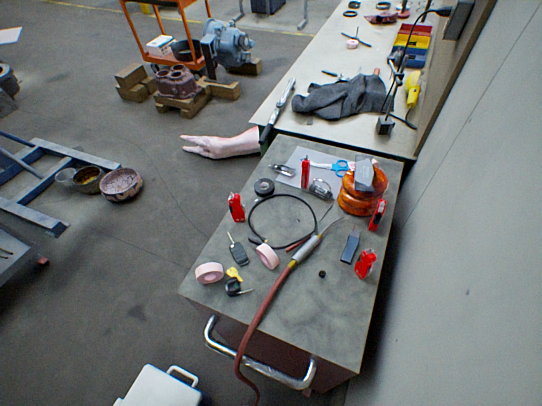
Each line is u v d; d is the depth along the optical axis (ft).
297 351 2.239
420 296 1.790
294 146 3.423
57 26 15.120
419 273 1.966
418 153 3.546
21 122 9.714
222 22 9.506
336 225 2.692
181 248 6.322
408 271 2.279
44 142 8.478
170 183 7.586
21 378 4.888
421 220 2.380
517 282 0.906
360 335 2.082
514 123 1.272
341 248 2.537
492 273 1.061
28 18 15.989
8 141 9.079
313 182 2.816
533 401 0.715
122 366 4.908
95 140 8.917
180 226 6.696
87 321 5.418
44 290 5.859
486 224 1.226
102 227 6.789
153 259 6.183
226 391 4.604
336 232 2.644
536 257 0.858
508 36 1.724
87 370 4.900
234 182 7.491
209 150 7.920
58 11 16.560
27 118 9.852
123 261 6.187
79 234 6.694
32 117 9.879
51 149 8.257
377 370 2.266
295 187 3.014
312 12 14.767
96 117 9.712
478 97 1.900
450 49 3.308
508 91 1.451
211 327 2.425
